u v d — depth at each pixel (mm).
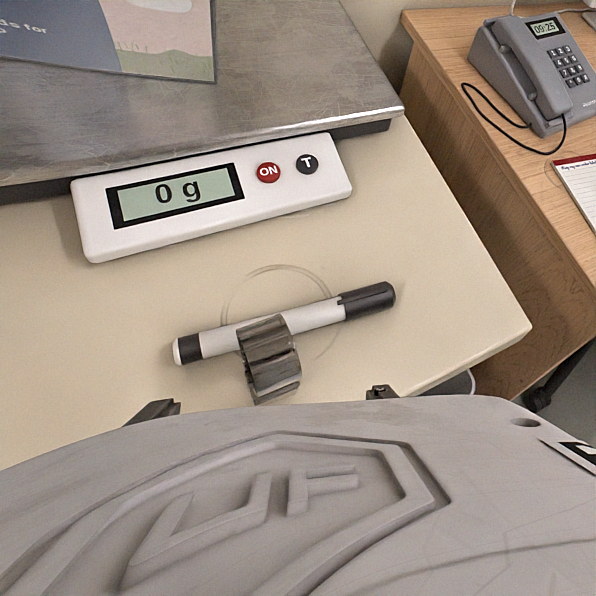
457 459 66
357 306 317
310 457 66
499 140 728
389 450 68
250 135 350
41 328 271
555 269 703
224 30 405
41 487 68
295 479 57
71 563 52
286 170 361
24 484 71
